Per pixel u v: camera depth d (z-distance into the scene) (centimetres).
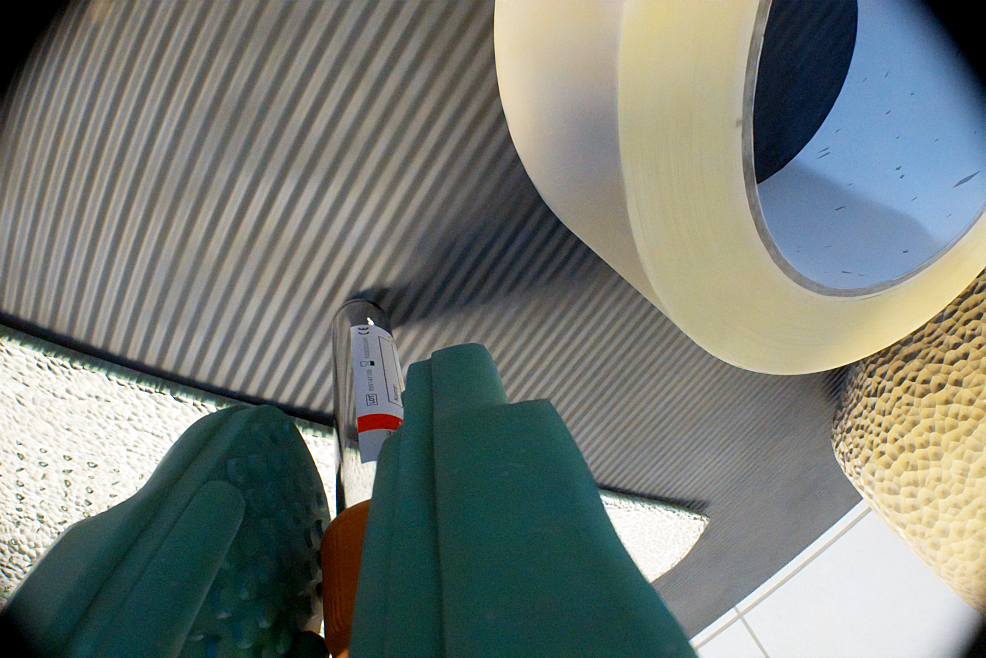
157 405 10.8
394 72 8.8
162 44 7.4
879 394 13.3
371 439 7.2
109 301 9.6
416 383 5.4
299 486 6.5
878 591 32.1
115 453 11.2
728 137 5.9
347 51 8.4
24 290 8.9
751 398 17.9
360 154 9.5
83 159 8.0
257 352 11.3
